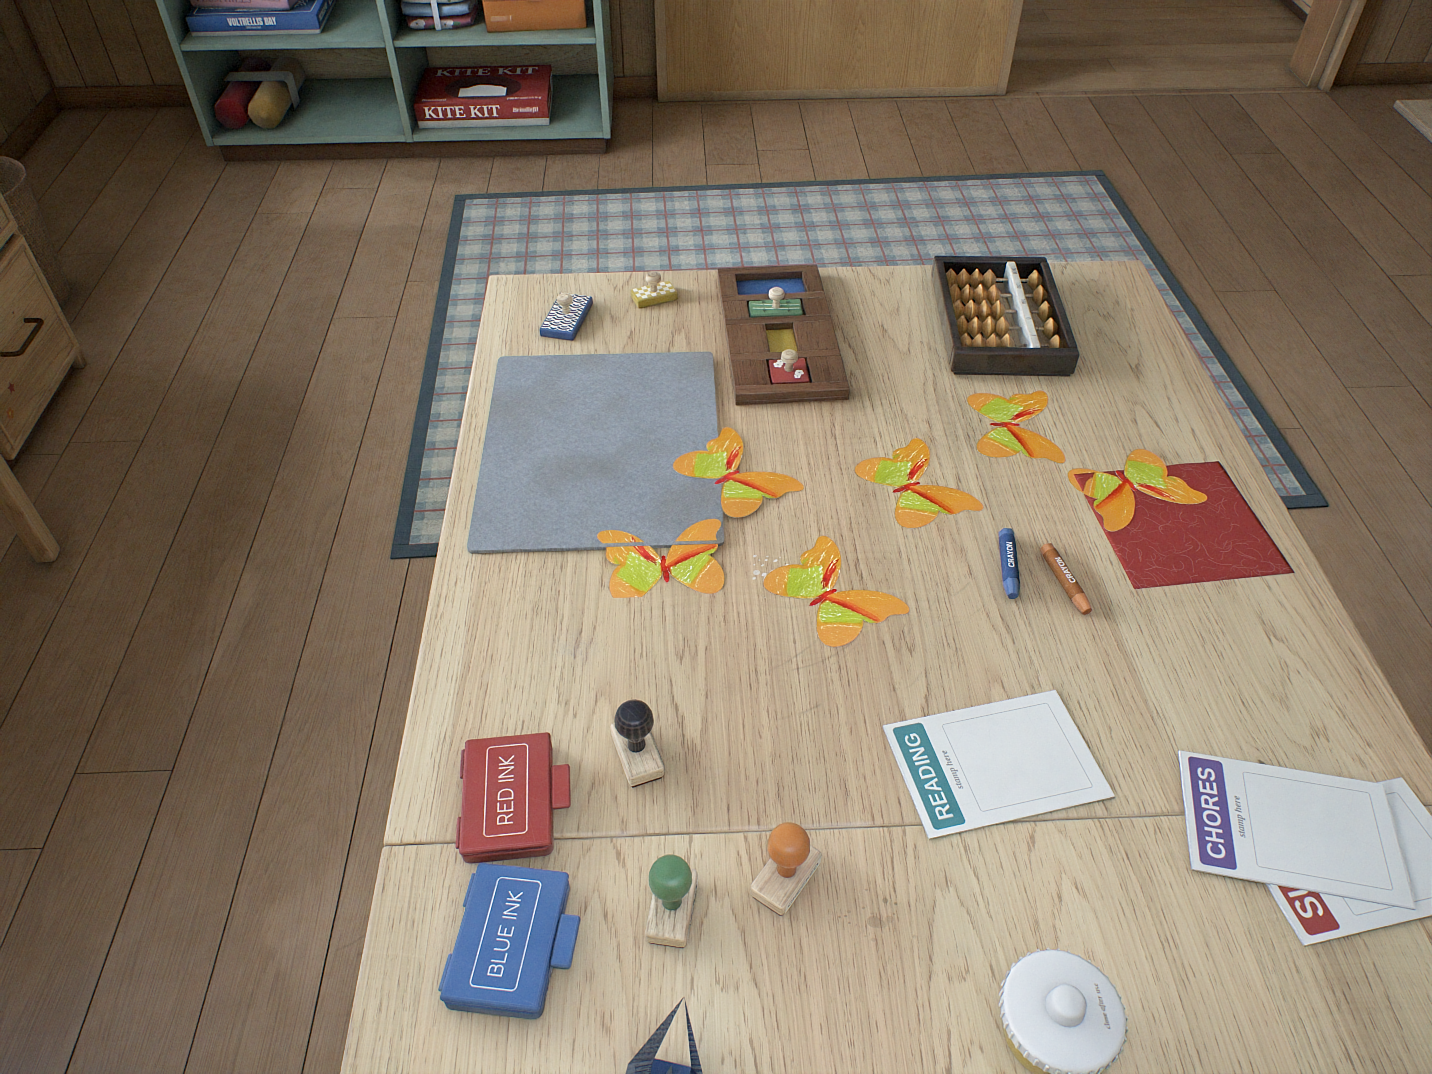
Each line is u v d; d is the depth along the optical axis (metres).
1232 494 1.079
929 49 3.320
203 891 1.578
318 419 2.324
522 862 0.804
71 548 2.057
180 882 1.588
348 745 1.751
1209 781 0.846
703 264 2.740
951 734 0.879
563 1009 0.729
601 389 1.189
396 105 3.200
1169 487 1.084
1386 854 0.803
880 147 3.192
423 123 3.083
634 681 0.919
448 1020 0.724
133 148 3.189
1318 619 0.966
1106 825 0.825
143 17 3.190
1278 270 2.730
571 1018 0.725
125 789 1.695
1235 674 0.924
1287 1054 0.709
